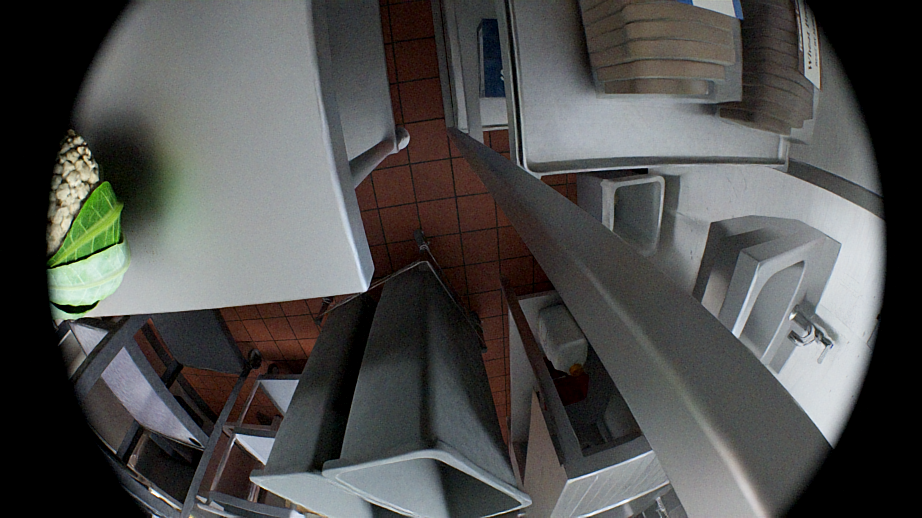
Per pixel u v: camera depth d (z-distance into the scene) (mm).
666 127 254
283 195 192
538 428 771
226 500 622
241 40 139
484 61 679
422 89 949
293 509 669
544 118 243
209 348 1095
